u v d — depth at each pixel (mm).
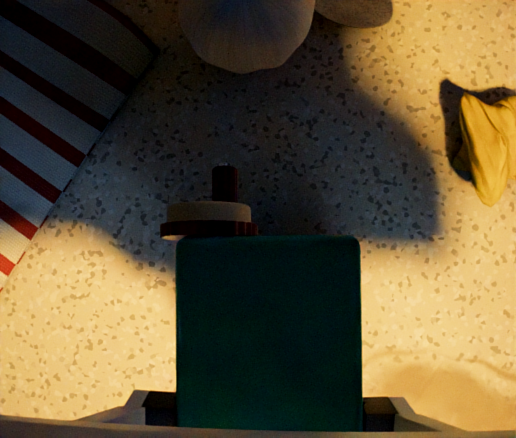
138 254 259
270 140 261
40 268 260
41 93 266
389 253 253
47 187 260
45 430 117
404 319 250
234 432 122
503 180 234
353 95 261
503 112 237
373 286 252
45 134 263
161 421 157
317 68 263
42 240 262
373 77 262
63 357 256
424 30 263
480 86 259
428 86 260
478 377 245
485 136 231
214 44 221
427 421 150
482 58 260
